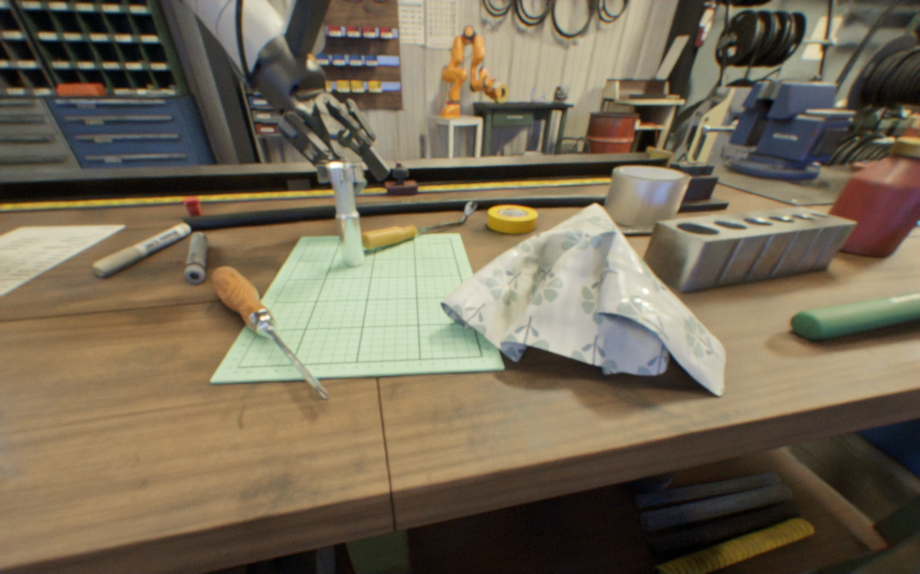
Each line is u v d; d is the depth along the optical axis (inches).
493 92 141.44
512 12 139.32
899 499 46.58
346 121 17.99
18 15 106.04
